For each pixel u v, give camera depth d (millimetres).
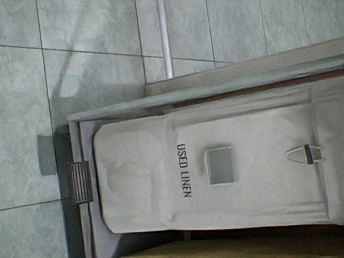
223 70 1729
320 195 1169
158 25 2018
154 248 1623
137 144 1446
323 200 1165
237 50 2380
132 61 1894
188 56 2125
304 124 1183
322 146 1153
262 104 1245
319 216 1185
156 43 1997
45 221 1554
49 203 1572
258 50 2507
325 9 3085
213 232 1785
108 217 1516
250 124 1255
